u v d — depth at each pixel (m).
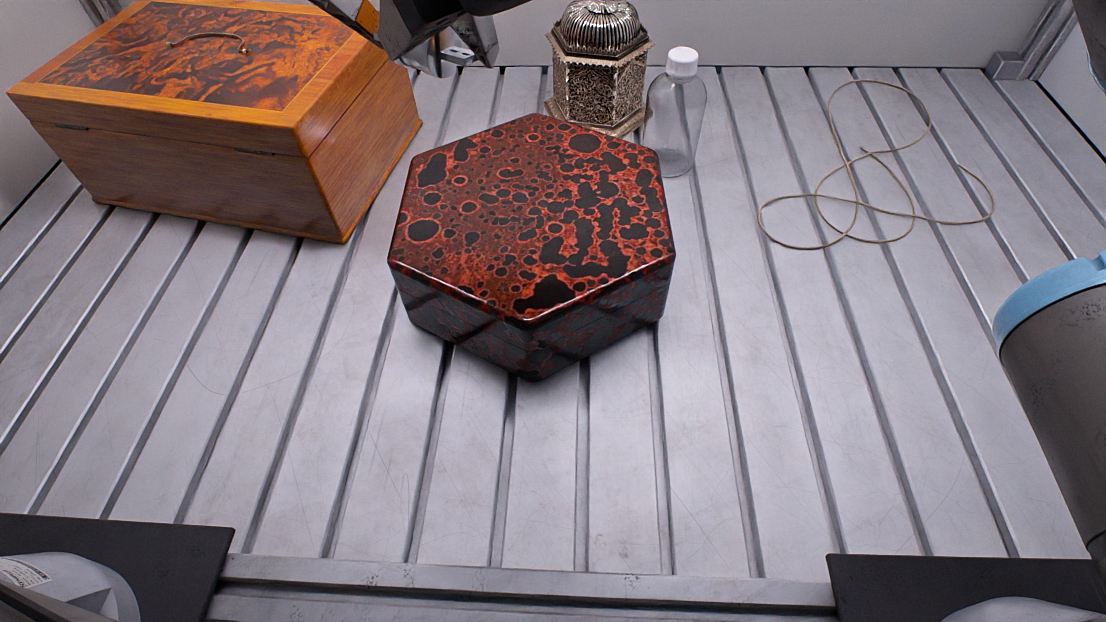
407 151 0.684
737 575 0.383
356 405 0.473
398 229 0.477
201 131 0.509
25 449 0.456
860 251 0.562
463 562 0.394
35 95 0.527
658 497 0.430
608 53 0.608
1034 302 0.258
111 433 0.463
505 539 0.403
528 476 0.431
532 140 0.547
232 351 0.510
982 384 0.466
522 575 0.351
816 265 0.552
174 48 0.573
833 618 0.336
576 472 0.433
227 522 0.415
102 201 0.637
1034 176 0.623
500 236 0.468
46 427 0.468
